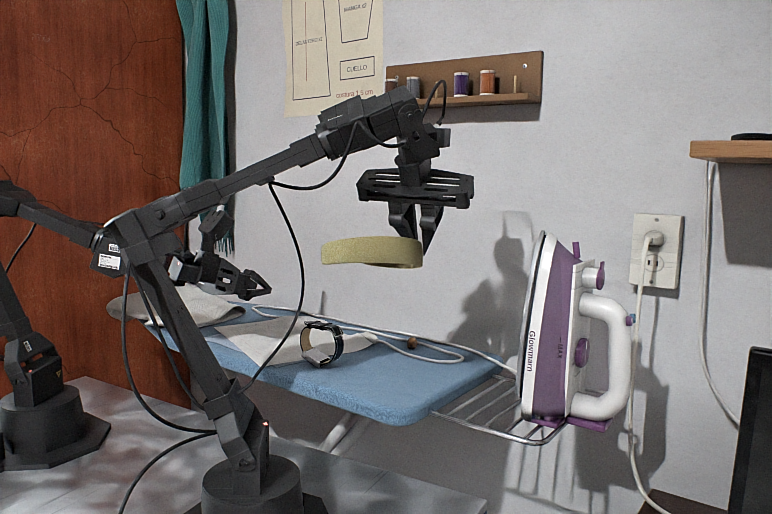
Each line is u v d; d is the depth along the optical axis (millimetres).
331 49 1302
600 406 779
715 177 877
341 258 754
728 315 885
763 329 858
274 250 1484
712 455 918
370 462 1364
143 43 1507
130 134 1507
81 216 1427
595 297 775
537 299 796
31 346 948
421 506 826
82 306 1451
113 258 910
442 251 1185
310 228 1400
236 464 684
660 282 909
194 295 1368
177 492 843
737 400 889
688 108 889
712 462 919
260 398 1581
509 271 1101
